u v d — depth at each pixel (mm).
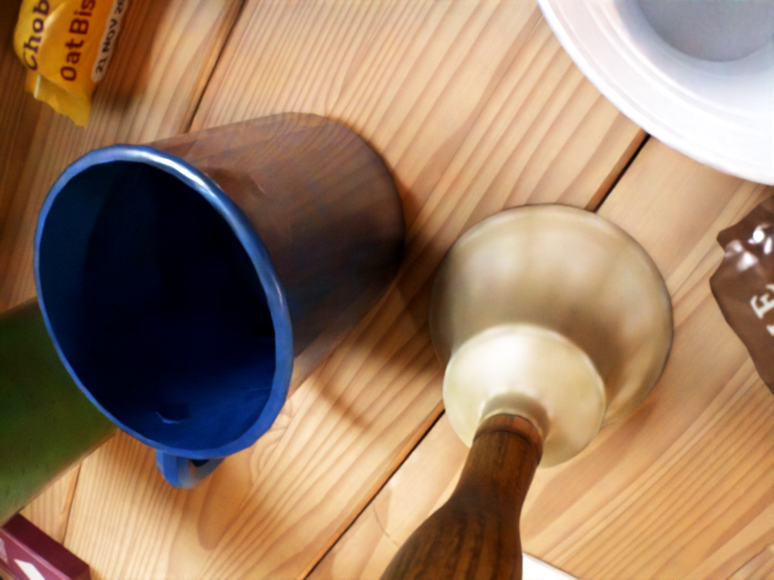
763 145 88
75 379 178
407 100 207
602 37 93
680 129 86
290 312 147
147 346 202
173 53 230
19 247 300
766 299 178
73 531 380
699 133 87
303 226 158
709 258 190
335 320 173
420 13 195
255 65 221
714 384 203
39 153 273
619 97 84
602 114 187
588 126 190
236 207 138
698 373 204
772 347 182
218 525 317
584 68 85
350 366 252
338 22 205
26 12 197
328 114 218
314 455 275
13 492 236
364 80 210
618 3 130
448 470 253
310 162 177
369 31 203
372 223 193
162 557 349
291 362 147
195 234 236
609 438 224
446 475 254
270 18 213
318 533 292
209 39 223
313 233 161
